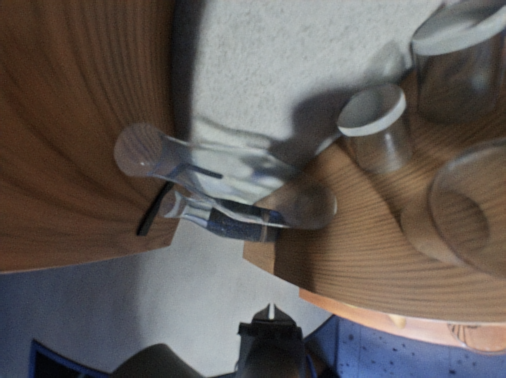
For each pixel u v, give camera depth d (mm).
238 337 156
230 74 65
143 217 106
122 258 160
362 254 51
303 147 144
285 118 108
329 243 87
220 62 52
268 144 150
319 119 98
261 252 213
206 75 63
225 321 191
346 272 55
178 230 330
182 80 64
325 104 79
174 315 142
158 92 56
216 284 276
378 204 52
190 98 86
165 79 52
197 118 113
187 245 316
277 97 85
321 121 99
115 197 55
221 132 136
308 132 119
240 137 143
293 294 351
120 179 58
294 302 322
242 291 294
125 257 168
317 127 109
